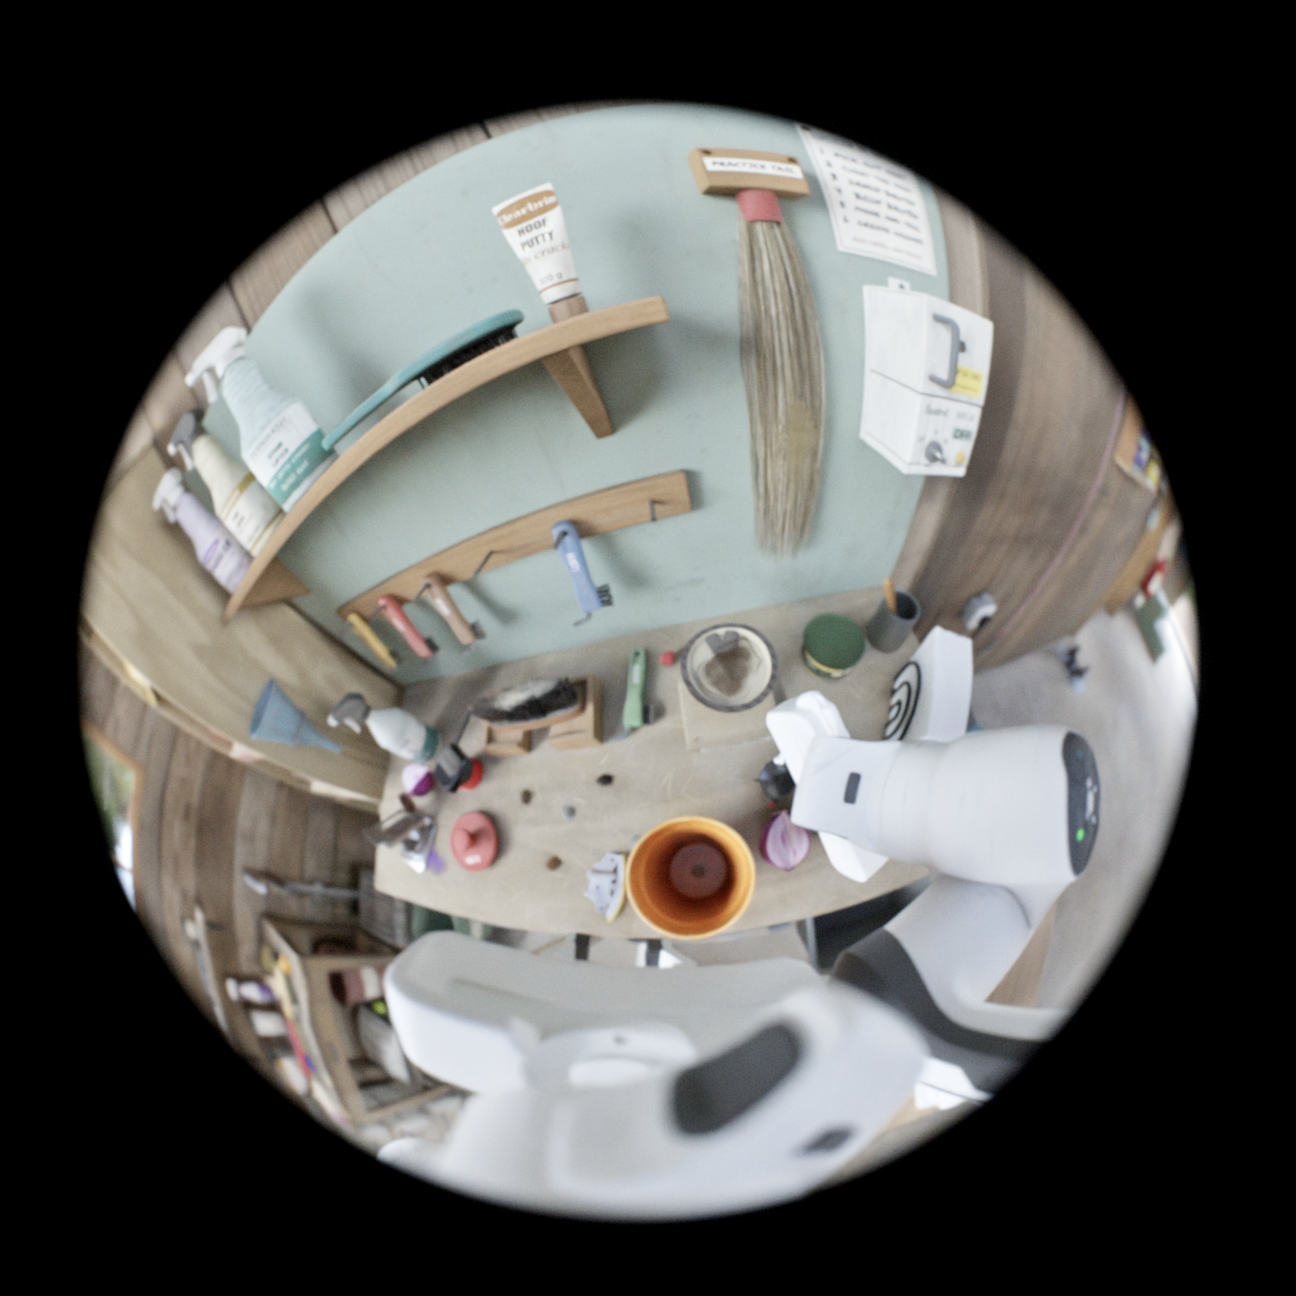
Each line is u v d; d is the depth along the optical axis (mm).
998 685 1032
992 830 76
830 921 468
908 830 134
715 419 310
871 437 284
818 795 181
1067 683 806
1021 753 77
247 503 183
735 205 85
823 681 500
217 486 135
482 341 155
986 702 1027
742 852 320
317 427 182
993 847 73
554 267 119
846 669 448
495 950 113
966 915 77
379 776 657
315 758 484
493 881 456
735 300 187
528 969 104
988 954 50
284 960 337
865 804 170
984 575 531
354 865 1135
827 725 239
